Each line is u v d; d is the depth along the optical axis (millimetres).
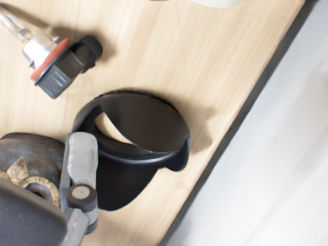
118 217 522
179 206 500
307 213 302
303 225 304
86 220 239
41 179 402
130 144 434
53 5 338
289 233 318
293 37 378
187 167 453
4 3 340
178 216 583
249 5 326
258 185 381
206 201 495
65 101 404
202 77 374
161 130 370
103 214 520
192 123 411
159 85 383
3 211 115
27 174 403
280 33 340
